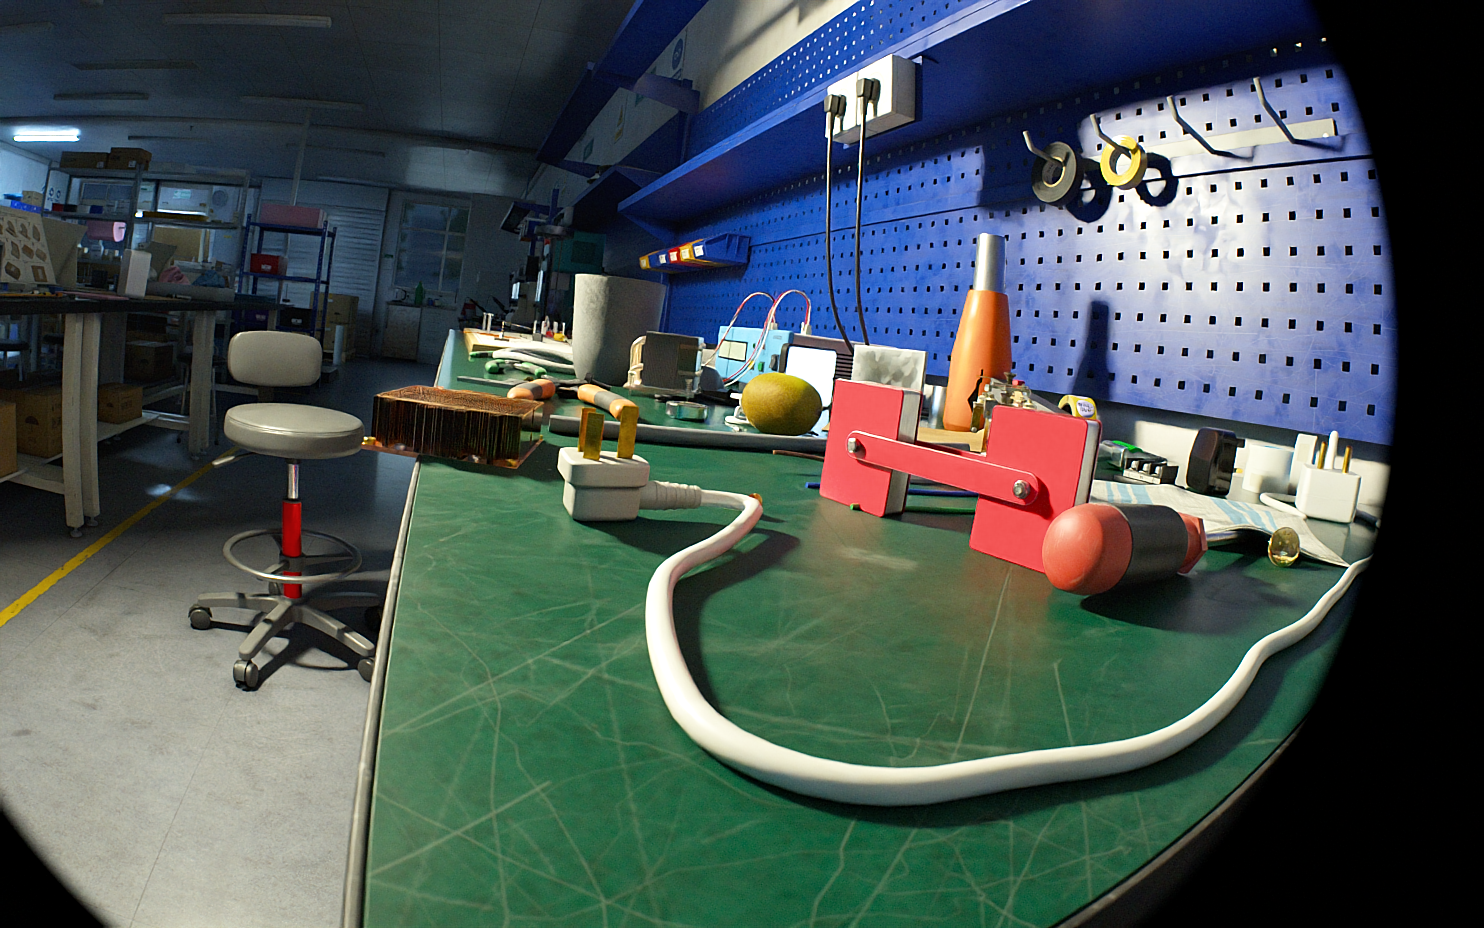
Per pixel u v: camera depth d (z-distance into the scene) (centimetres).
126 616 131.9
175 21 351.5
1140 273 66.0
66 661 102.2
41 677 92.3
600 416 24.7
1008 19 62.8
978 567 22.3
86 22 336.1
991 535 24.0
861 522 28.5
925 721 11.6
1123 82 67.1
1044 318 82.7
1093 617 16.7
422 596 15.8
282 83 516.4
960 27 69.5
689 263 204.6
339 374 733.5
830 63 147.7
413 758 9.2
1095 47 61.7
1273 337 46.3
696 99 247.2
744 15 215.1
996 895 6.1
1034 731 10.7
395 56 455.2
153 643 124.9
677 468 37.1
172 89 515.4
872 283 127.1
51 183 831.2
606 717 11.5
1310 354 41.3
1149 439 66.5
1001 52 71.4
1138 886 5.4
